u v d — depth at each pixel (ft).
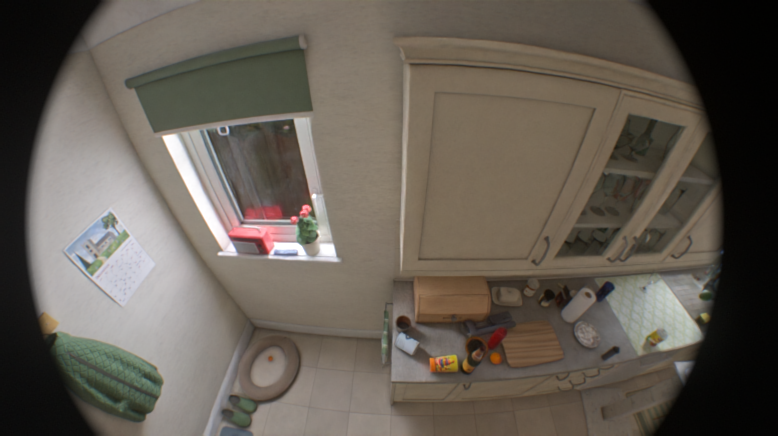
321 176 3.508
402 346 3.698
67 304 2.159
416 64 1.615
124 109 2.825
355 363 6.342
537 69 1.488
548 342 3.591
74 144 2.253
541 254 2.791
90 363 2.128
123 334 2.984
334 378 6.023
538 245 2.693
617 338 3.433
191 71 2.492
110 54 2.275
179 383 4.016
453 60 1.538
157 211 3.857
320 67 2.538
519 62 1.484
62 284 2.121
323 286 5.357
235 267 5.204
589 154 1.889
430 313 3.973
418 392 4.496
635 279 4.331
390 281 5.049
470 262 2.955
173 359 3.977
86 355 2.104
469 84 1.664
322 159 3.326
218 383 5.244
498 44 1.368
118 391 2.443
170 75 2.439
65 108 2.048
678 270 4.306
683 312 3.465
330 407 5.435
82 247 2.433
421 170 2.185
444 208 2.475
